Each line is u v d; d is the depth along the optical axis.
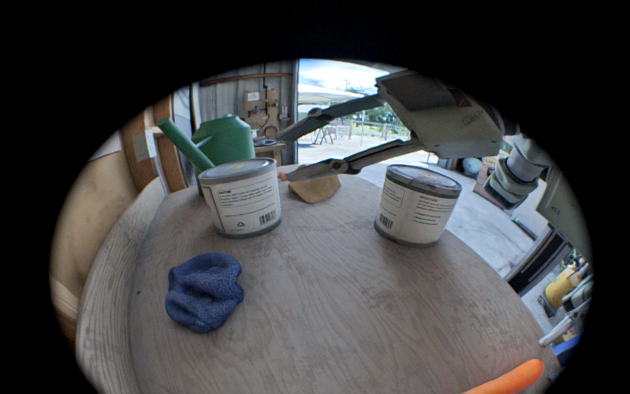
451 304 0.220
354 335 0.196
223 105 1.456
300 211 0.354
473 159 3.269
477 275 0.254
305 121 0.141
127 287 0.210
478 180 2.588
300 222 0.328
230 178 0.206
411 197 0.224
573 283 0.690
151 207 0.359
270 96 1.480
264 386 0.153
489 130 0.052
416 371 0.163
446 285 0.241
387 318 0.209
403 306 0.220
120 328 0.154
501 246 1.660
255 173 0.216
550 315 0.944
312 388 0.154
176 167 0.718
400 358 0.175
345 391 0.152
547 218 0.283
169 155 0.630
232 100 1.424
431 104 0.058
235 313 0.210
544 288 1.129
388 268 0.260
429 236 0.271
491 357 0.160
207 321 0.181
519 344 0.163
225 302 0.198
